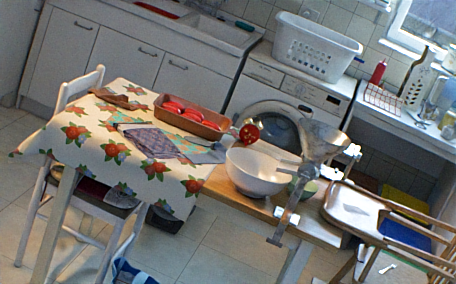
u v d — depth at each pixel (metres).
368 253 3.181
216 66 4.242
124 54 4.345
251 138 3.232
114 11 4.264
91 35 4.350
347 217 2.908
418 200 4.560
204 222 4.244
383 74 4.588
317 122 2.688
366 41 4.539
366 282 2.948
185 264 3.795
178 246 3.921
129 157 2.766
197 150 2.998
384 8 4.286
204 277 3.753
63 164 3.103
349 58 4.158
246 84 4.268
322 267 4.278
